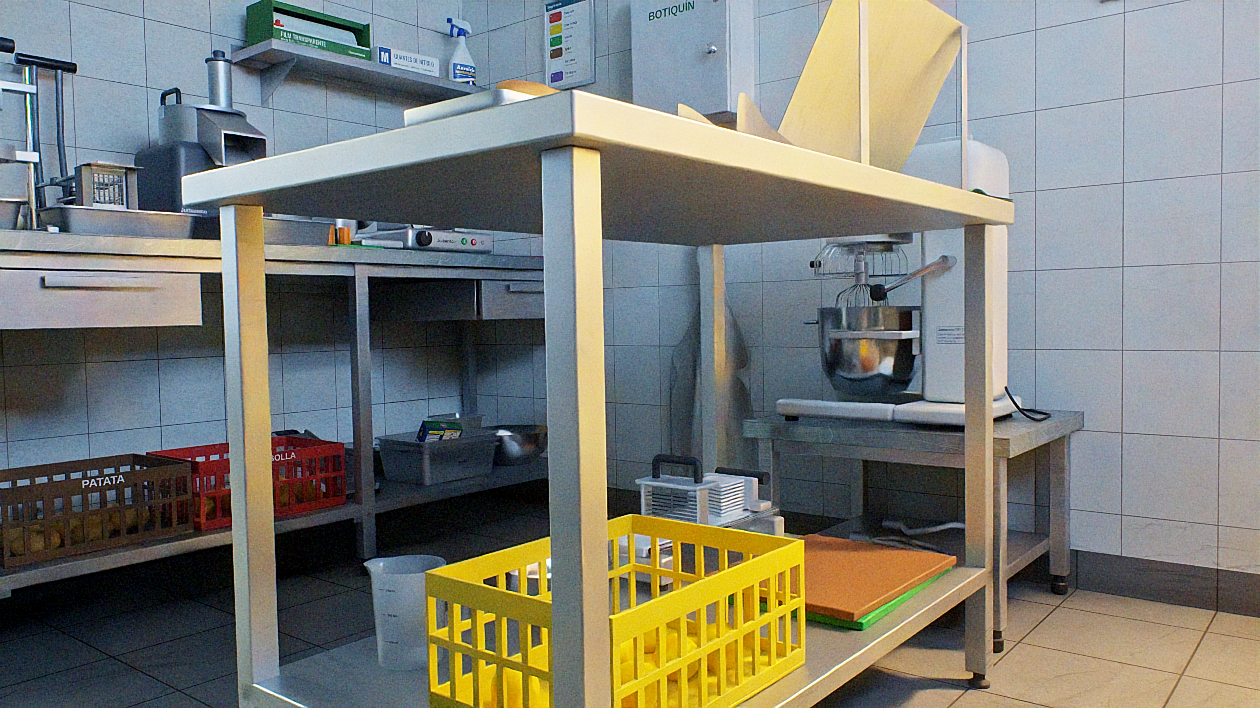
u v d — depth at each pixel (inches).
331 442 102.24
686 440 119.76
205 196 46.86
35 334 99.57
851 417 82.25
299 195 44.87
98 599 94.59
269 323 120.36
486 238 121.39
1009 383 95.29
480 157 35.13
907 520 99.06
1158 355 86.72
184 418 112.03
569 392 33.43
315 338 125.55
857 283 86.51
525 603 40.49
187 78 111.73
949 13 97.36
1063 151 91.05
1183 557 86.21
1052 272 92.20
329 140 126.77
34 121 96.68
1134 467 88.43
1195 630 79.77
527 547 49.82
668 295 121.97
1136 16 86.55
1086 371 90.67
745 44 110.79
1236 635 78.39
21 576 75.67
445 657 51.83
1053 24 91.08
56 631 84.96
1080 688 68.11
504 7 138.50
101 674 74.33
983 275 66.68
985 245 66.53
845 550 68.74
